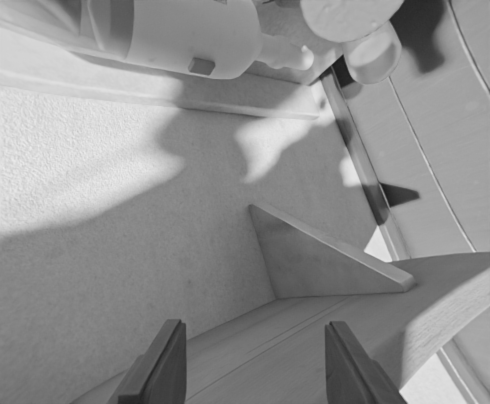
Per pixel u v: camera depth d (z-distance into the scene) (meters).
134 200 0.306
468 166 0.486
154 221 0.310
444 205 0.516
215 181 0.374
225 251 0.346
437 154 0.516
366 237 0.520
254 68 0.454
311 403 0.118
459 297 0.211
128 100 0.334
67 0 0.217
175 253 0.311
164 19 0.232
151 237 0.302
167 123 0.364
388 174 0.587
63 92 0.295
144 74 0.344
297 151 0.496
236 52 0.284
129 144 0.325
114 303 0.263
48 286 0.242
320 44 0.445
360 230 0.517
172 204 0.329
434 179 0.524
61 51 0.297
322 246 0.291
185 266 0.312
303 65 0.383
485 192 0.476
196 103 0.378
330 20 0.068
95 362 0.243
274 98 0.474
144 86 0.338
